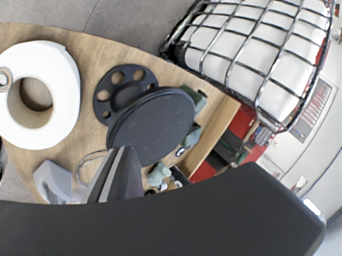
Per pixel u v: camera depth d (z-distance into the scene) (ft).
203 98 0.959
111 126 0.400
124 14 1.980
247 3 1.777
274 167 6.676
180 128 0.681
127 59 0.621
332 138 4.043
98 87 0.584
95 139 0.788
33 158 0.431
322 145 4.538
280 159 6.445
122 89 0.670
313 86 1.147
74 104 0.419
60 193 0.504
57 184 0.514
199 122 1.687
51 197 0.445
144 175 1.600
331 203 3.405
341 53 2.723
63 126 0.421
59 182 0.543
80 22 1.443
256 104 1.977
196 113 1.020
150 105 0.434
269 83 1.701
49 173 0.490
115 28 2.113
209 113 1.719
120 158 0.196
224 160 8.834
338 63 3.123
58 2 0.744
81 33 0.349
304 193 5.030
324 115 4.434
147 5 2.114
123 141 0.453
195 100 0.966
